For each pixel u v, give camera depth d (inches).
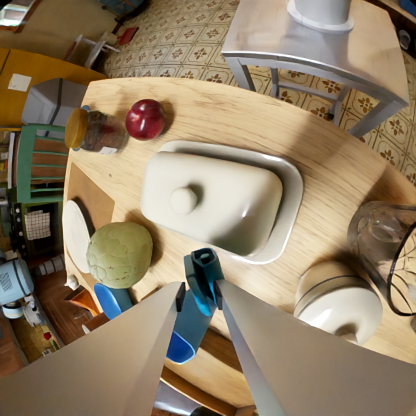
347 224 5.78
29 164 17.85
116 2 22.09
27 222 42.86
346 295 3.88
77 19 20.98
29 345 34.39
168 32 33.37
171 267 10.02
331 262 5.98
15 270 27.83
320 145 5.65
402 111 16.12
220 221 5.54
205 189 5.53
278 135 6.28
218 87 6.74
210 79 33.36
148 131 7.25
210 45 30.53
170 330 2.03
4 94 14.04
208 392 11.78
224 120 7.04
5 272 24.61
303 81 25.39
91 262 7.41
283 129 6.13
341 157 5.38
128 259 7.90
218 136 7.33
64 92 26.55
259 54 6.87
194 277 3.68
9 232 40.56
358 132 10.86
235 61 8.30
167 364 12.94
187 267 4.11
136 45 39.07
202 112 7.36
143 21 35.18
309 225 6.51
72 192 14.07
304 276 6.56
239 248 5.53
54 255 65.49
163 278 10.53
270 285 7.72
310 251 6.67
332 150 5.48
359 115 22.23
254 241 5.30
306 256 6.78
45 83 20.44
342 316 3.79
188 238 8.32
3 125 19.23
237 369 7.68
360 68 4.48
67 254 18.27
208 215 5.67
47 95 21.81
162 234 9.78
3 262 27.36
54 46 24.16
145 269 8.91
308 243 6.66
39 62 17.81
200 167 5.52
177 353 6.59
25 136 14.33
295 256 6.99
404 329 4.45
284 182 6.36
